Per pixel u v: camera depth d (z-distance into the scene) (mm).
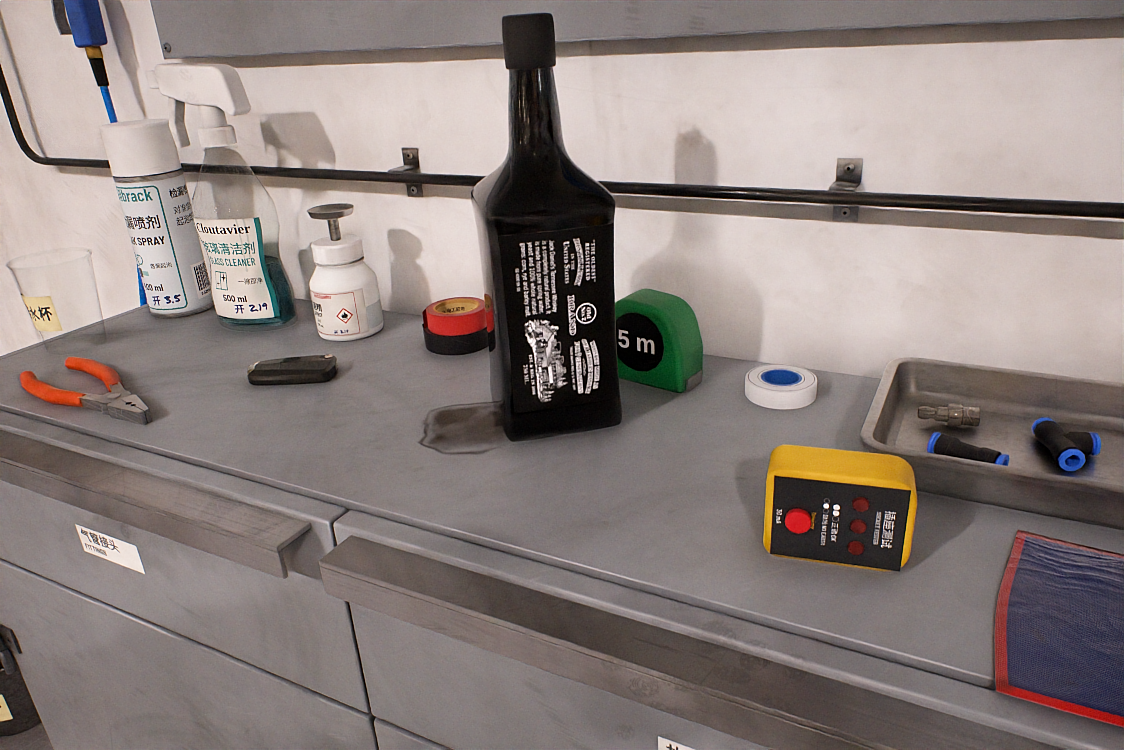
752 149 617
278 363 682
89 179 1007
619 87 647
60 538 669
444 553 453
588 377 550
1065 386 539
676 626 391
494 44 661
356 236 760
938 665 355
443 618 427
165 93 734
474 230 766
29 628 777
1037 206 515
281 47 763
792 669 365
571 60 657
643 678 375
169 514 517
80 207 1038
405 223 801
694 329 618
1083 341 563
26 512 680
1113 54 495
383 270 839
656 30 596
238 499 524
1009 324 580
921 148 563
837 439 541
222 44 795
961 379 567
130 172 790
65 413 647
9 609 782
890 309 615
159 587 621
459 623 422
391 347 741
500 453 548
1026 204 518
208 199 921
